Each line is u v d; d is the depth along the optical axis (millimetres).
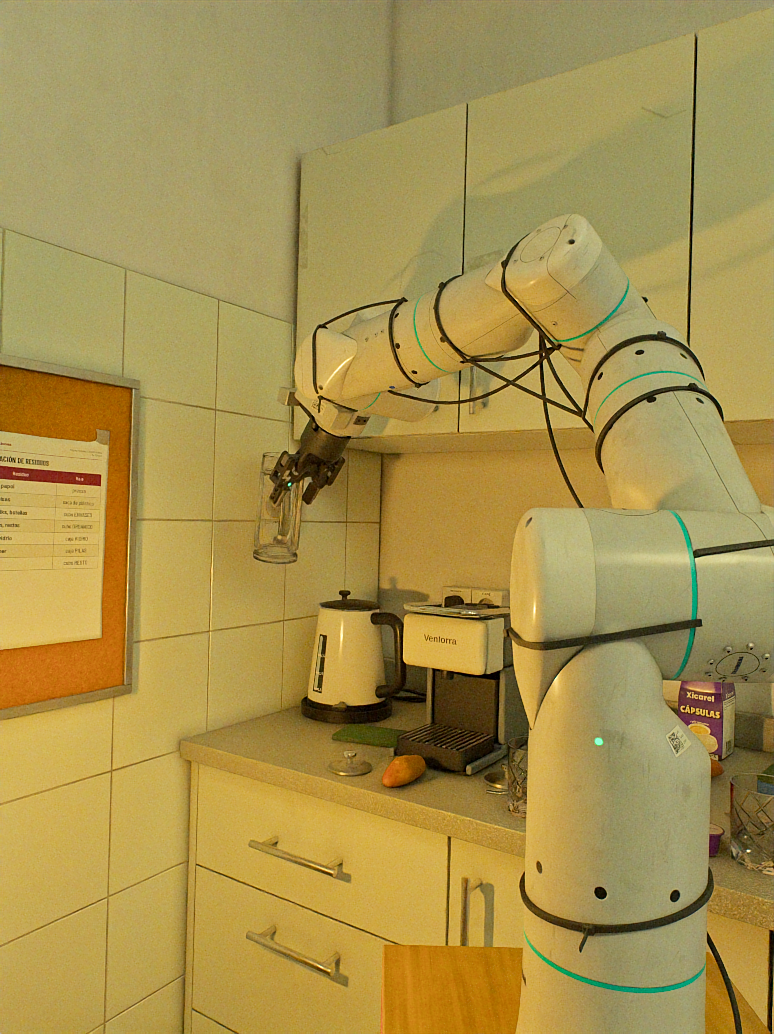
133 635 1259
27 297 1097
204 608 1385
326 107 1652
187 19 1335
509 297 804
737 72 1103
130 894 1265
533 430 1281
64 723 1159
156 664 1299
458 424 1350
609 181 1204
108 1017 1235
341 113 1696
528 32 1655
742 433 1229
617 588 493
